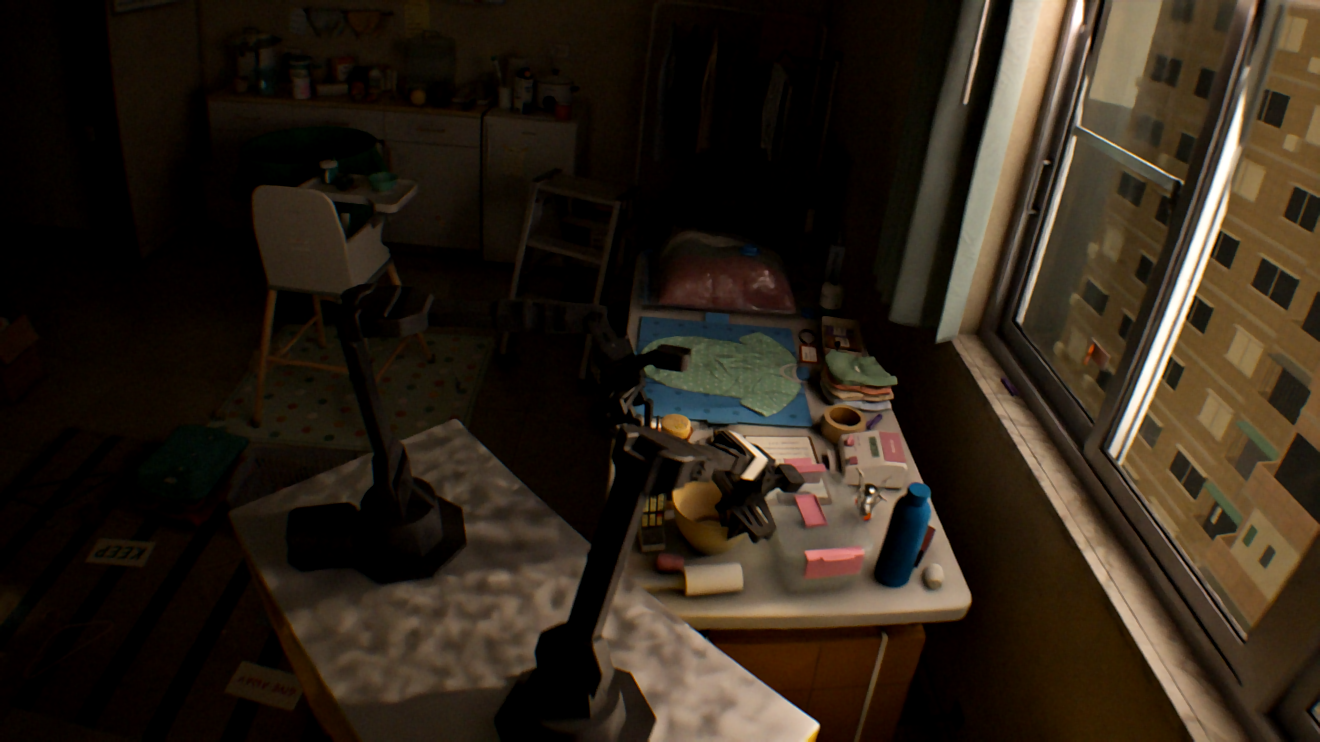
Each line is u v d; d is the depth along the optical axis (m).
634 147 4.088
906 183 1.846
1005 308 1.911
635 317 2.045
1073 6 1.587
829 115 2.771
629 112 3.994
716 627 1.178
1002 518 1.590
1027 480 1.503
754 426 1.686
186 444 1.844
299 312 2.836
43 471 1.676
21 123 2.575
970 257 1.760
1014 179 1.789
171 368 2.340
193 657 1.385
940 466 1.967
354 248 2.174
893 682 1.431
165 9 2.874
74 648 1.253
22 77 2.488
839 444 1.621
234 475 1.765
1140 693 1.041
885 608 1.245
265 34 3.184
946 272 1.833
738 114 4.122
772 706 0.933
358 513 1.056
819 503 1.303
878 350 2.608
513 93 3.516
